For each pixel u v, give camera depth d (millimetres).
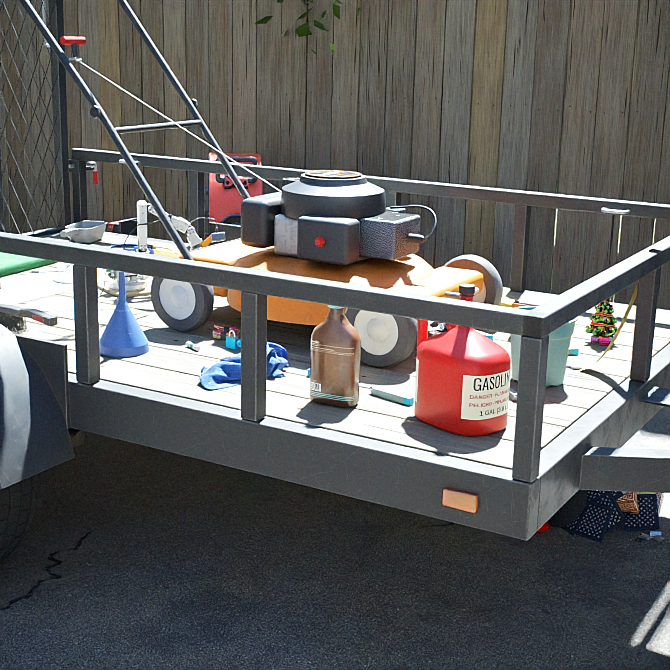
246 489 3423
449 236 5468
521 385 2076
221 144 6010
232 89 5910
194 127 6073
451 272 3089
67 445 2650
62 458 2632
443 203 5447
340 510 3292
